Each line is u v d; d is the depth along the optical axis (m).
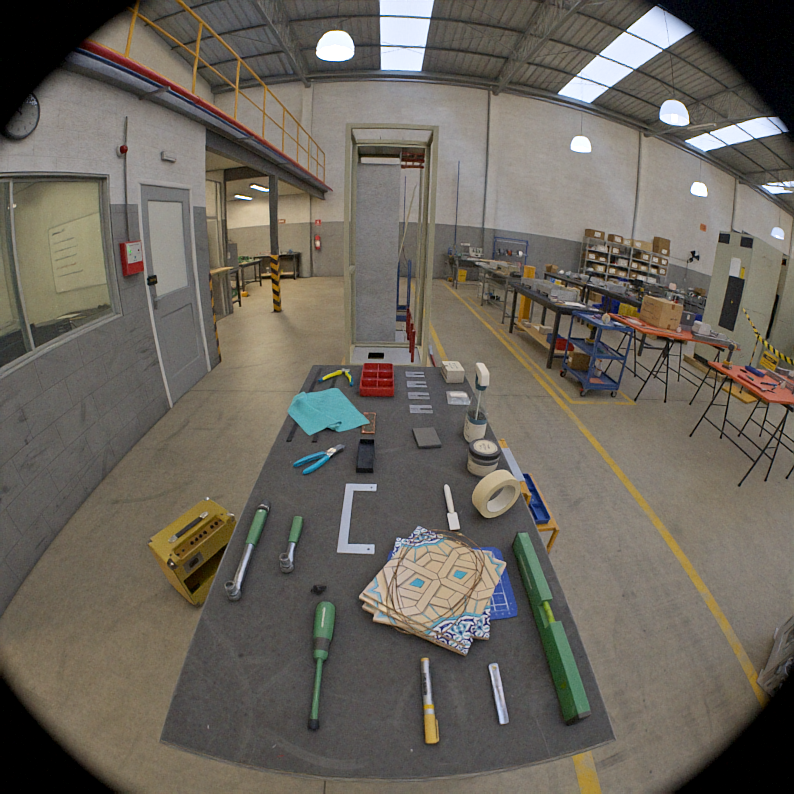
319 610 0.532
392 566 0.619
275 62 7.039
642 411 3.177
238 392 3.282
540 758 0.314
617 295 5.301
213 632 0.489
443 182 9.896
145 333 2.480
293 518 0.765
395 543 0.690
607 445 2.606
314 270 11.169
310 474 0.912
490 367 4.063
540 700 0.401
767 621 0.974
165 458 2.267
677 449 2.531
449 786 0.716
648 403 3.357
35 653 0.798
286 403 3.107
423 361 3.284
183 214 2.812
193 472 2.161
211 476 2.143
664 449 2.537
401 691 0.431
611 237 10.162
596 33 4.604
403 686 0.439
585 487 2.147
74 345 1.675
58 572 1.236
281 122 8.750
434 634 0.500
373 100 8.553
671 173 9.135
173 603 1.285
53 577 1.198
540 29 5.069
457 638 0.486
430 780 0.305
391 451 1.022
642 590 1.381
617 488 2.120
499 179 9.809
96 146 1.436
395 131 9.083
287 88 8.178
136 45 3.864
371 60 7.406
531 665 0.460
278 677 0.436
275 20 5.045
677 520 1.788
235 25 4.908
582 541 1.728
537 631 0.518
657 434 2.763
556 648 0.446
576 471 2.307
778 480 1.998
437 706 0.408
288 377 3.630
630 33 4.040
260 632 0.506
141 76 1.412
